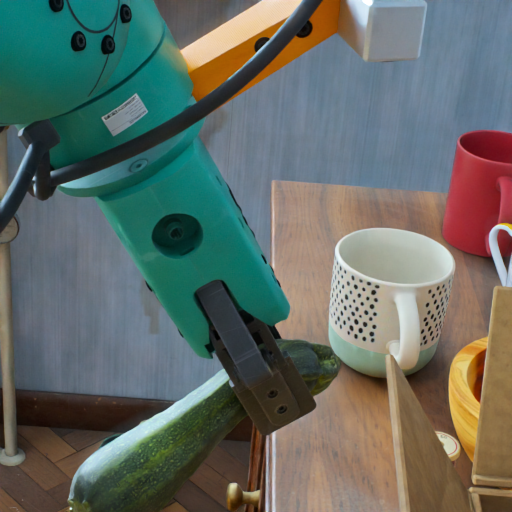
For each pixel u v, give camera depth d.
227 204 0.461
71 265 1.857
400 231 0.873
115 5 0.334
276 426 0.553
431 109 1.714
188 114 0.406
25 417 1.994
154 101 0.438
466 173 1.017
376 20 0.434
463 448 0.783
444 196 1.153
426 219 1.102
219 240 0.462
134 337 1.924
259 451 1.039
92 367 1.956
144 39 0.430
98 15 0.326
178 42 1.669
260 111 1.720
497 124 1.724
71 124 0.431
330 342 0.864
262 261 0.479
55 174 0.444
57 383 1.974
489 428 0.481
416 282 0.884
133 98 0.431
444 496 0.421
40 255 1.849
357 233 0.865
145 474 0.493
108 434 1.999
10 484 1.861
